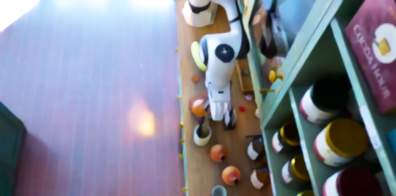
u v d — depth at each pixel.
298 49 0.796
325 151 0.740
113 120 2.432
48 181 2.201
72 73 2.599
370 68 0.549
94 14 2.892
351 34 0.591
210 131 1.416
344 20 0.628
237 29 1.173
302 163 0.943
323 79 0.783
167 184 2.235
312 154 0.783
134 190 2.204
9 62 2.611
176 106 2.517
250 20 1.250
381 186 0.709
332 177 0.720
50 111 2.436
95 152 2.310
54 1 2.932
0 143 1.990
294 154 1.086
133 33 2.820
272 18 1.199
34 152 2.287
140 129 2.411
